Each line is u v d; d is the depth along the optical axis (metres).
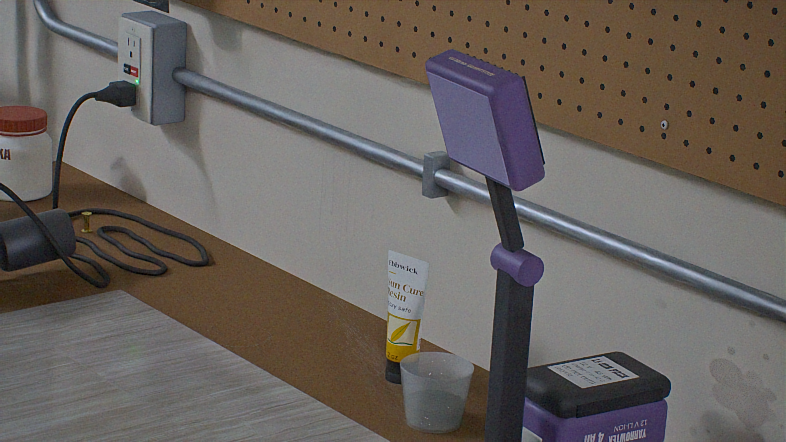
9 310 1.956
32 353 1.843
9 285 2.026
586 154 1.723
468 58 1.458
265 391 1.786
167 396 1.762
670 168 1.646
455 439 1.712
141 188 2.338
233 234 2.194
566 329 1.780
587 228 1.710
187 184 2.255
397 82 1.919
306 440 1.686
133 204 2.317
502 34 1.749
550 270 1.785
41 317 1.935
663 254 1.648
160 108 2.207
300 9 1.985
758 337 1.597
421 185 1.914
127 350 1.863
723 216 1.607
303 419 1.729
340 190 2.021
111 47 2.300
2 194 2.294
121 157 2.364
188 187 2.254
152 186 2.317
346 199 2.015
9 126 2.273
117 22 2.322
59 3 2.425
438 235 1.905
